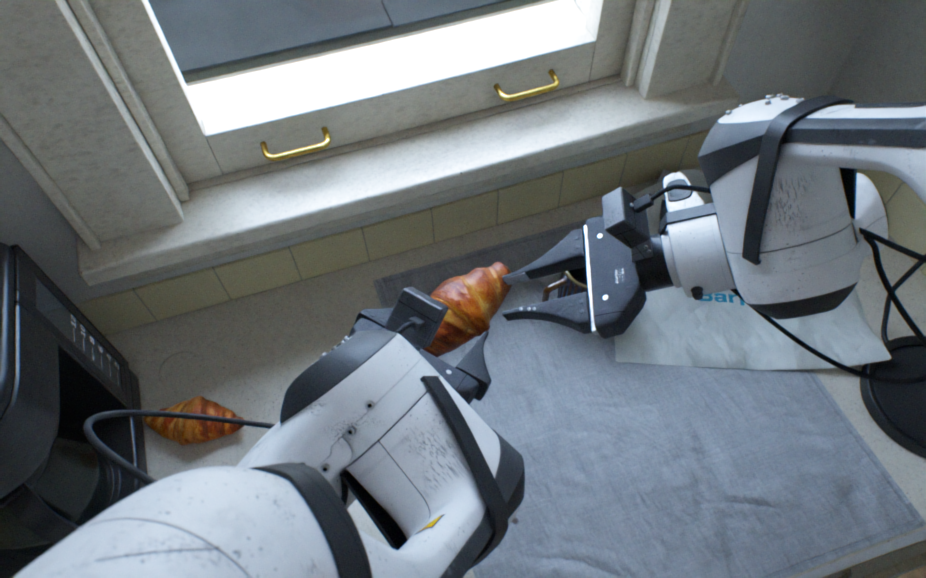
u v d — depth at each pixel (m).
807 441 0.924
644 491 0.891
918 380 0.558
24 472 0.670
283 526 0.283
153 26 0.728
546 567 0.843
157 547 0.242
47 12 0.625
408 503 0.474
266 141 0.895
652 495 0.888
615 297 0.706
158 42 0.743
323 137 0.920
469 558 0.409
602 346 1.004
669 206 0.707
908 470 0.902
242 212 0.884
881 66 1.033
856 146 0.462
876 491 0.887
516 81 0.953
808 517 0.871
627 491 0.891
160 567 0.234
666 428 0.936
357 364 0.473
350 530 0.313
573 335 1.015
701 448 0.920
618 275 0.717
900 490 0.887
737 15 0.898
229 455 0.928
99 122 0.728
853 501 0.881
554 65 0.953
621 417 0.945
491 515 0.451
